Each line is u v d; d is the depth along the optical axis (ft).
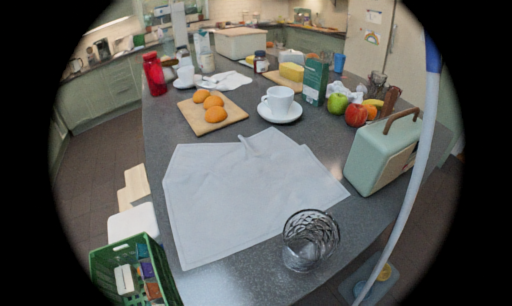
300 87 2.590
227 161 1.637
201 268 0.990
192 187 1.431
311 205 1.292
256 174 1.501
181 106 2.312
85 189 5.065
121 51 8.171
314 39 8.533
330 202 1.299
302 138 1.839
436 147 1.676
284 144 1.776
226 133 1.935
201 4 9.317
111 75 7.252
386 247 1.284
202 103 2.330
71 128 7.243
